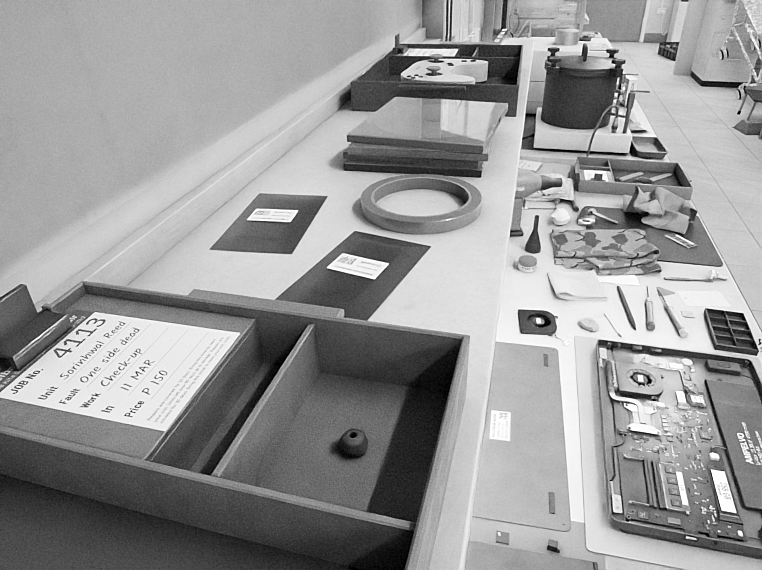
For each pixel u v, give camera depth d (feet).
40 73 0.928
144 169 1.219
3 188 0.885
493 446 2.526
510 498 2.287
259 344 0.872
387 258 1.167
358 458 0.723
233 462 0.619
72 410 0.686
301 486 0.688
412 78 2.228
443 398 0.813
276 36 1.767
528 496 2.293
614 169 5.434
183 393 0.708
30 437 0.641
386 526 0.537
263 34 1.681
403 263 1.163
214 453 0.736
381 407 0.801
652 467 2.349
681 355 2.980
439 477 0.587
